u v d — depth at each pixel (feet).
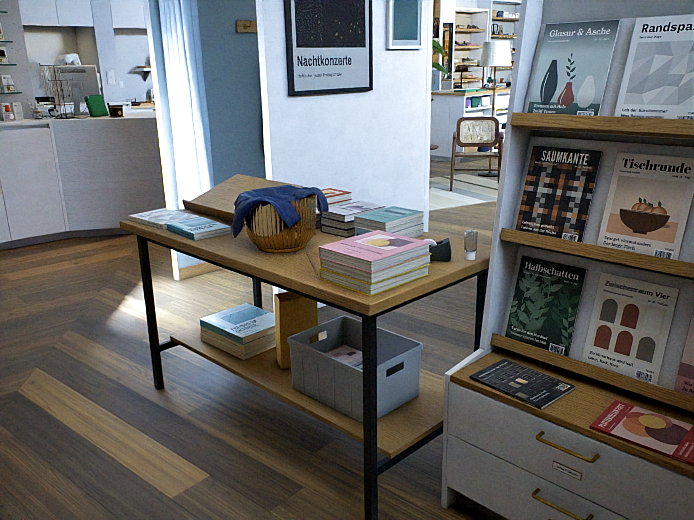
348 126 11.839
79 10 21.359
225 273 14.353
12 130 15.918
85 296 13.105
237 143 14.316
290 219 6.691
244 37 13.907
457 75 38.683
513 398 5.836
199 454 7.768
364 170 12.375
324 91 11.130
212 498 6.988
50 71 17.081
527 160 6.457
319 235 7.725
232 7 13.560
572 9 5.934
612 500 5.338
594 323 6.139
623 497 5.261
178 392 9.228
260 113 14.594
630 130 5.378
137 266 14.965
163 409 8.788
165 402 8.967
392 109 12.591
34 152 16.345
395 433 6.814
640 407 5.662
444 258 6.622
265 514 6.726
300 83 10.755
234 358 8.600
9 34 16.258
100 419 8.582
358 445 7.879
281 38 10.390
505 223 6.455
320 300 6.246
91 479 7.360
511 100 6.145
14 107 16.474
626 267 5.986
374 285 5.732
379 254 5.776
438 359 10.075
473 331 11.078
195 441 8.034
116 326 11.584
